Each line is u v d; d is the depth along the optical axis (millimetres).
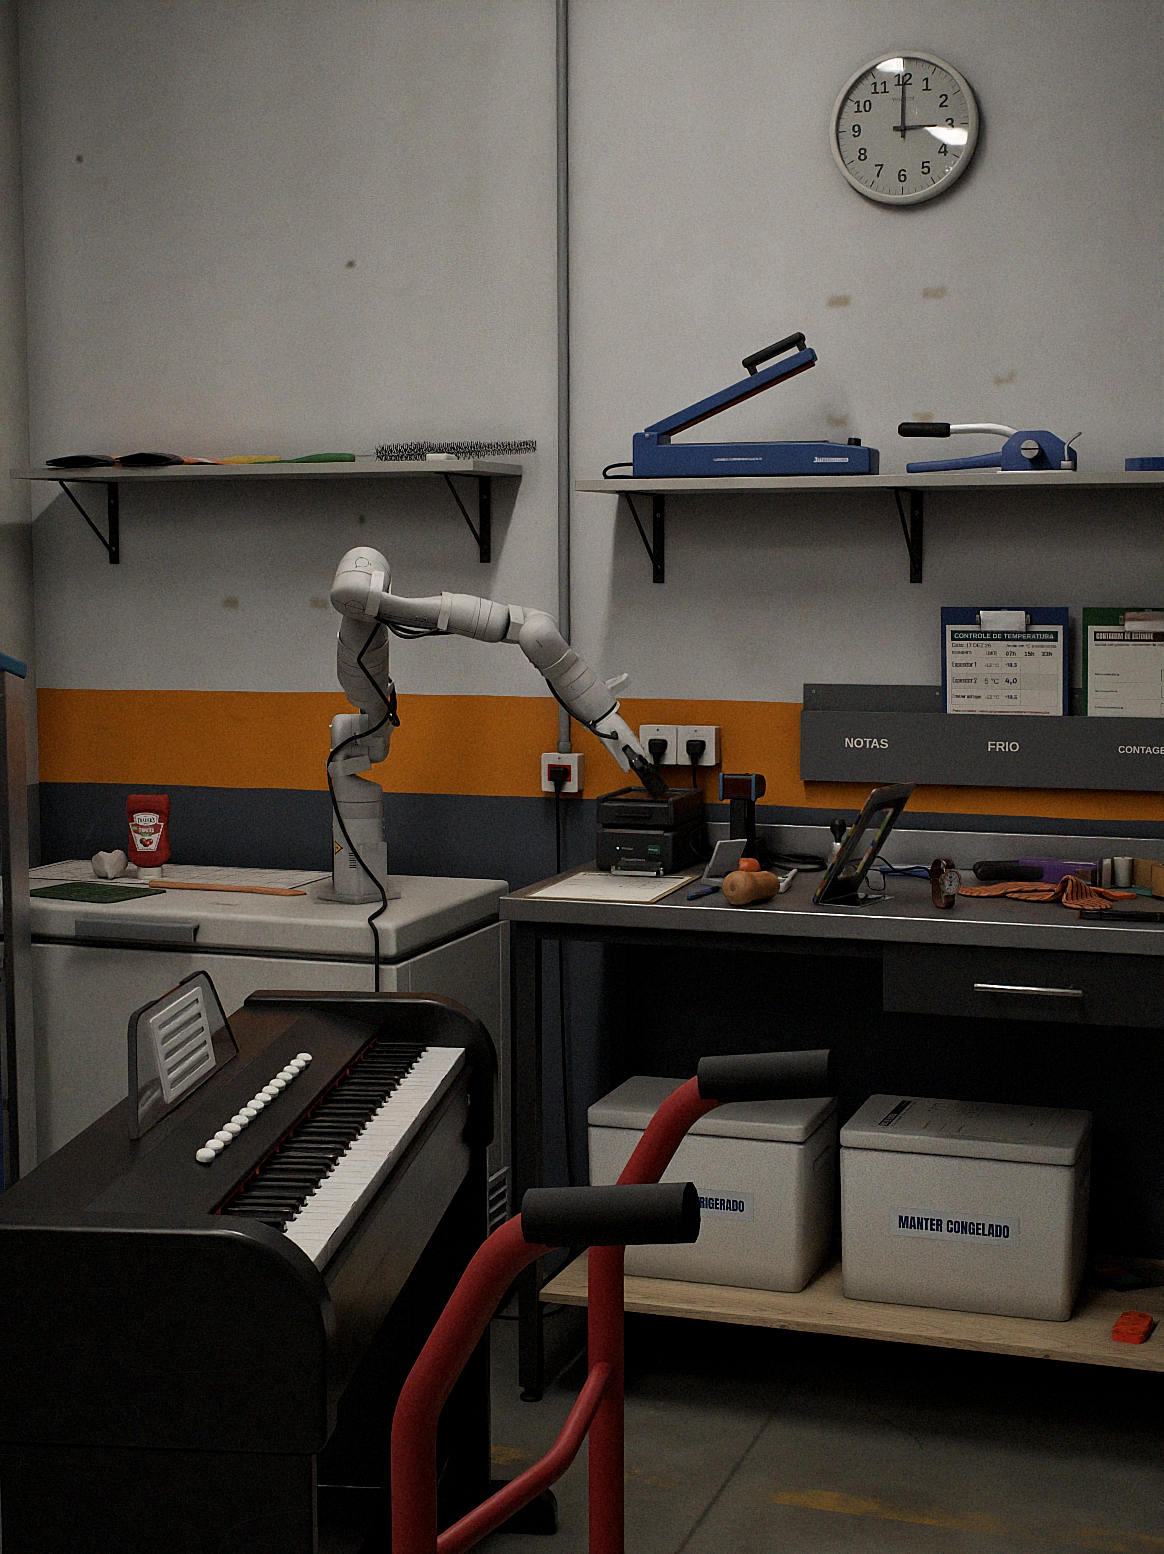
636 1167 1495
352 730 4040
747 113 4135
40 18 4603
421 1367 1193
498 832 4436
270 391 4510
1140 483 3731
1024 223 3988
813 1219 3927
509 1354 4129
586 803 4369
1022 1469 3601
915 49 4023
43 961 4071
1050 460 3874
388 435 4434
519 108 4280
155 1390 2172
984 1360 4091
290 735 4568
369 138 4388
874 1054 4224
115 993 4027
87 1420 2182
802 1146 3834
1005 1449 3682
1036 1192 3698
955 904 3697
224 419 4550
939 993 3569
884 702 4152
